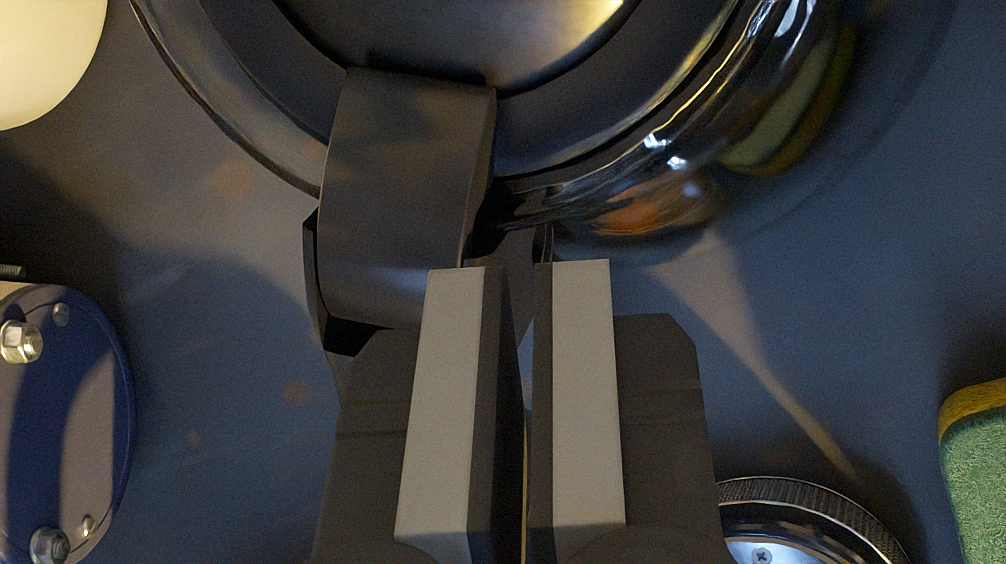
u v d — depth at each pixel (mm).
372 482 94
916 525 293
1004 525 255
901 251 270
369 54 157
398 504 86
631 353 104
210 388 324
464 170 154
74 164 309
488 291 105
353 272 160
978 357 275
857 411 286
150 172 305
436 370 97
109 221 312
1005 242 265
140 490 341
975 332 273
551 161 159
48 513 297
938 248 268
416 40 153
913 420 284
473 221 157
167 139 301
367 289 161
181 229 309
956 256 268
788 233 275
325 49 161
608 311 102
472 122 154
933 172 263
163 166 303
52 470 296
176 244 310
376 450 97
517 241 167
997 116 256
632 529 82
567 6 148
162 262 313
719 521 89
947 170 262
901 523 294
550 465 88
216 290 313
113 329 315
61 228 316
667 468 94
